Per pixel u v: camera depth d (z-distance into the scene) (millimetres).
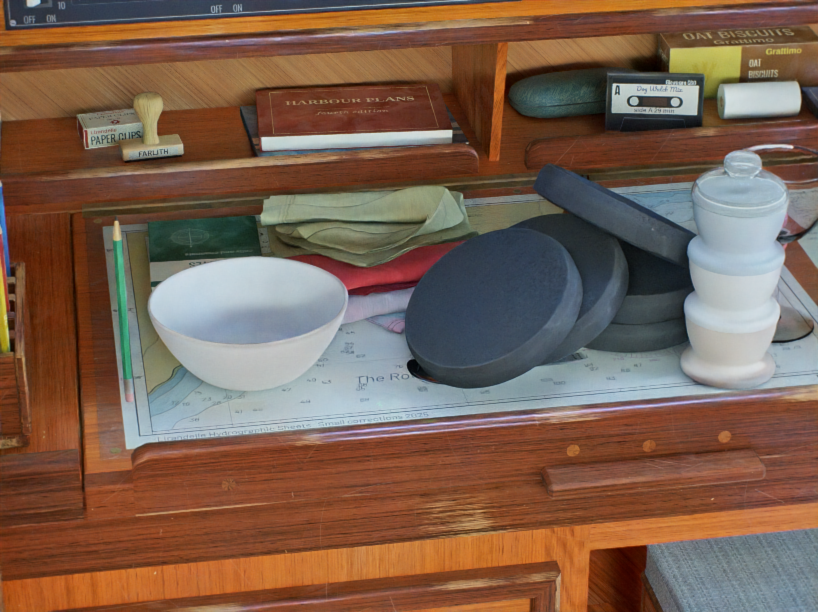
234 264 1687
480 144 2079
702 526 1618
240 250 1834
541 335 1563
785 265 1819
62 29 1815
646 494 1596
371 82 2197
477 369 1569
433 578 1586
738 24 1908
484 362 1566
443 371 1586
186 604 1556
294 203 1905
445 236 1809
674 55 2167
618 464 1544
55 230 1893
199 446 1489
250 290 1690
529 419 1525
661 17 1893
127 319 1563
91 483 1491
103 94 2153
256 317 1687
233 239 1855
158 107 2024
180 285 1663
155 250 1835
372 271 1735
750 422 1558
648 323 1655
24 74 2132
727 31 2214
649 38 2233
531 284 1599
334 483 1519
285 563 1568
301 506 1547
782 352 1670
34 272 1812
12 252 1850
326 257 1787
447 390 1614
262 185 1979
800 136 2054
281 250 1817
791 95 2123
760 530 1630
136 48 1821
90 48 1815
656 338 1659
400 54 2192
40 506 1486
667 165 2026
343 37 1850
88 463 1516
